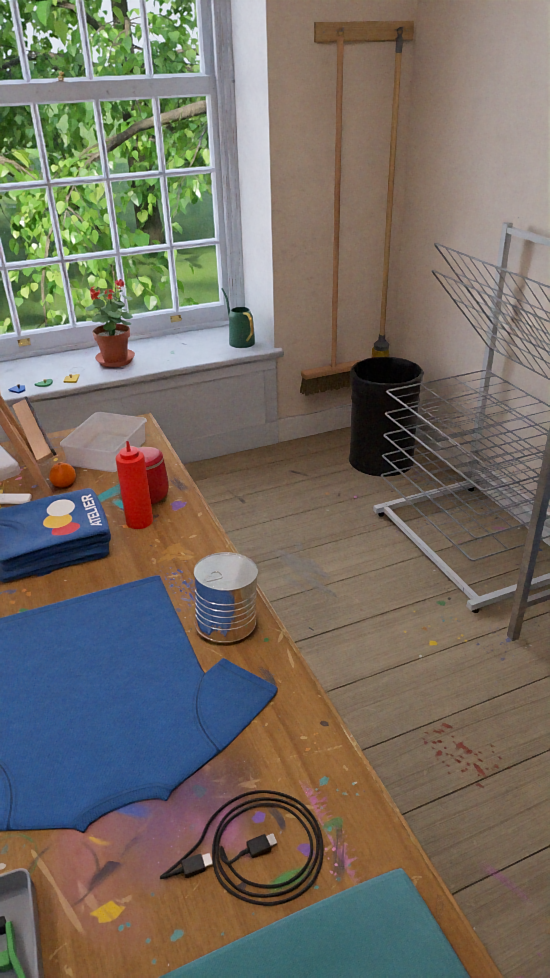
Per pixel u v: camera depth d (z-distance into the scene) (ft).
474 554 8.330
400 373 9.900
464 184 8.443
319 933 2.538
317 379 10.271
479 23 7.624
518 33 7.160
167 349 10.009
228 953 2.490
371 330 10.468
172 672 3.640
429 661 6.923
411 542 8.551
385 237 9.631
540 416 8.142
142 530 4.727
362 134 8.980
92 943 2.567
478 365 8.983
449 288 9.175
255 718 3.401
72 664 3.701
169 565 4.406
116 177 9.282
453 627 7.313
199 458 10.285
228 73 9.087
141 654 3.751
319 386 10.342
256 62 8.379
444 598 7.691
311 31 8.154
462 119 8.216
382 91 8.816
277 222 9.095
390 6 8.366
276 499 9.407
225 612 3.696
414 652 7.028
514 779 5.811
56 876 2.776
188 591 4.195
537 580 7.687
